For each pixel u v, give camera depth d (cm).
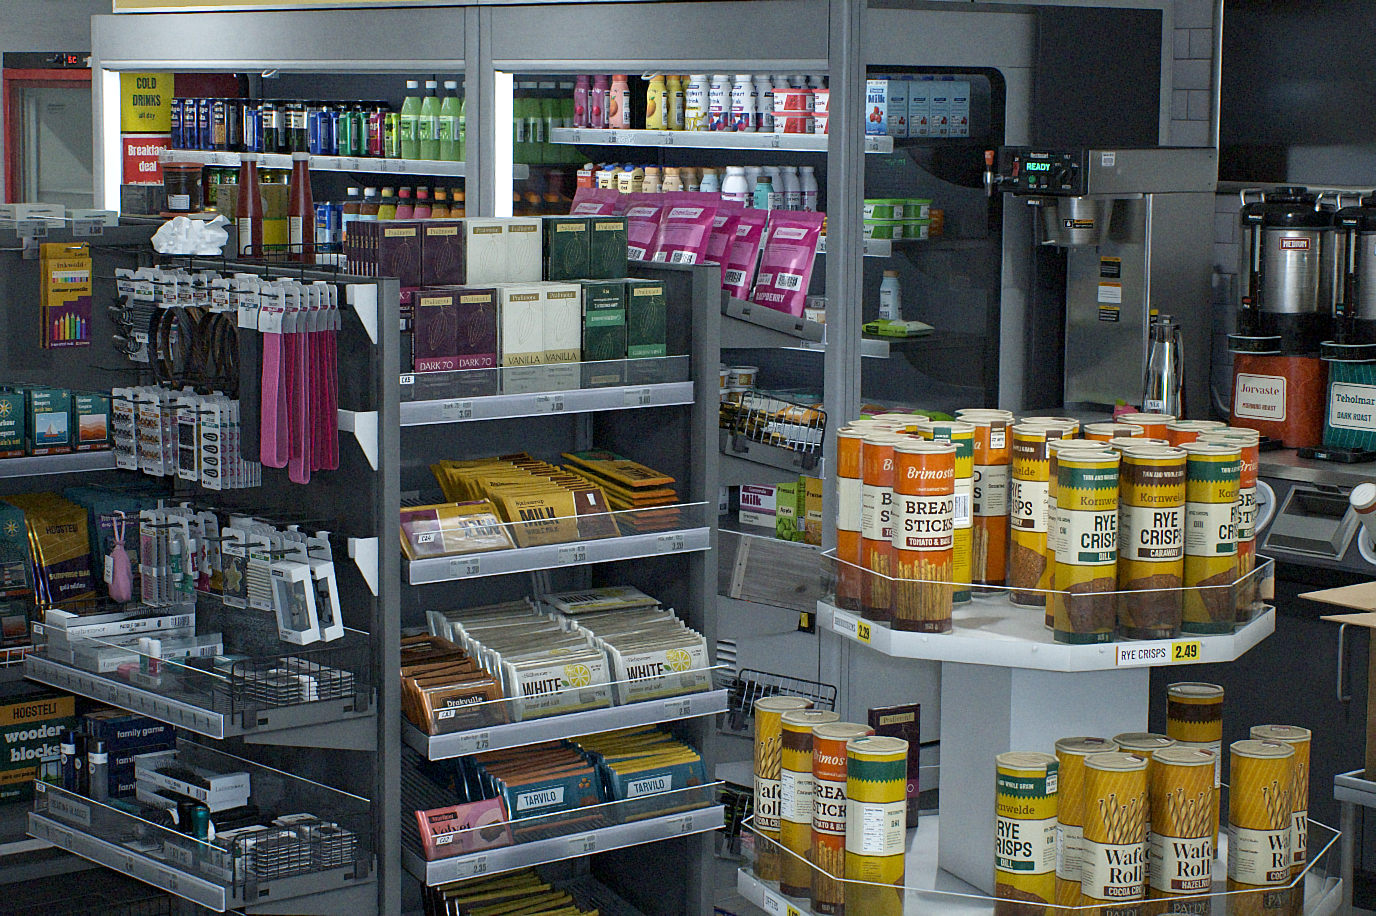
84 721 642.3
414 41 804.3
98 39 925.3
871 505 378.4
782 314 520.7
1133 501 366.9
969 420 399.7
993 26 716.0
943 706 398.4
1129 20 741.2
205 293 487.9
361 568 469.2
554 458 529.2
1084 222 700.2
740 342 516.4
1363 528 627.1
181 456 489.6
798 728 381.5
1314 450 659.5
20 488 646.2
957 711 394.5
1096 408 722.7
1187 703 401.7
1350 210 659.9
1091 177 691.0
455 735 473.3
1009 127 723.2
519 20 770.1
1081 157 688.3
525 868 520.5
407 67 808.7
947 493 369.9
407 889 517.7
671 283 515.8
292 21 846.3
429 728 471.9
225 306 476.0
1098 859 359.6
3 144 1000.9
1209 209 721.0
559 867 539.3
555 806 494.2
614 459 517.4
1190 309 719.9
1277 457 663.2
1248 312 675.9
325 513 483.1
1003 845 360.1
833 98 686.7
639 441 525.6
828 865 375.6
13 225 648.0
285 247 660.7
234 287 476.9
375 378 468.0
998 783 360.2
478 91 786.2
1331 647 641.3
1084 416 711.1
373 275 486.3
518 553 484.4
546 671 487.3
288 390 461.6
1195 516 371.3
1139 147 702.1
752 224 539.6
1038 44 720.7
